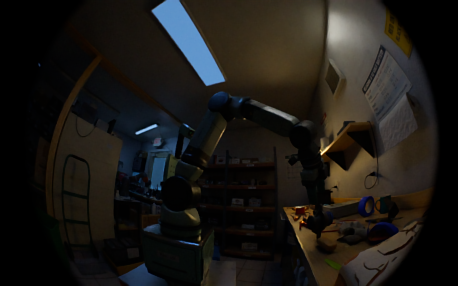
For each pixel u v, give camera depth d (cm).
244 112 44.1
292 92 167.3
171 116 236.0
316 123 175.7
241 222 214.3
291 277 69.2
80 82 62.3
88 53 62.8
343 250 19.2
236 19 79.9
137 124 269.3
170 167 52.9
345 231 27.3
